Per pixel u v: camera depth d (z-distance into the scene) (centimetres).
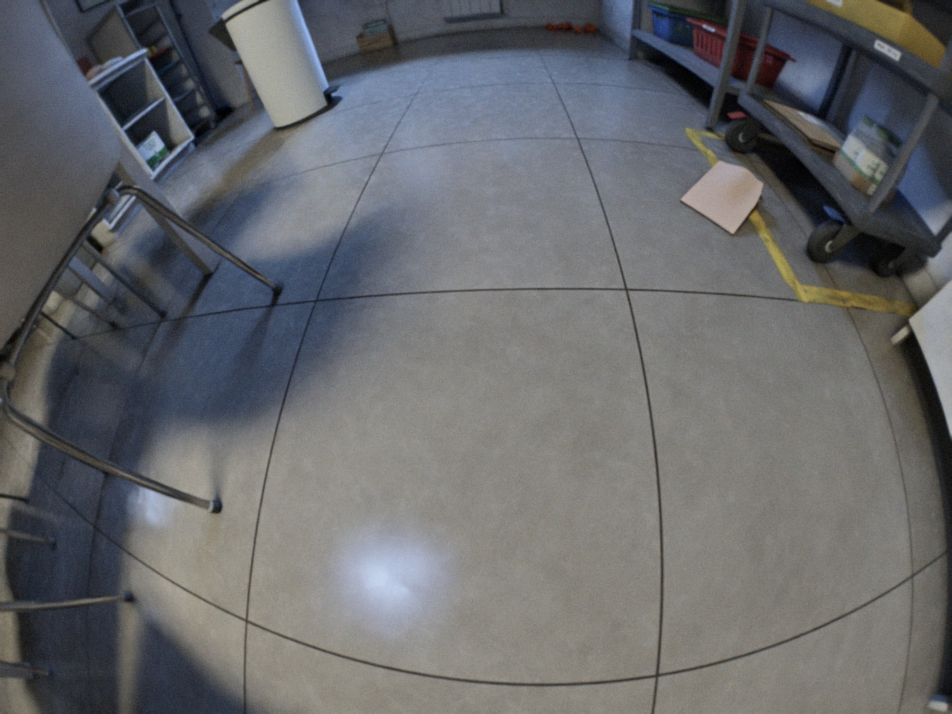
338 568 40.2
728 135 72.4
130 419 57.9
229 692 30.1
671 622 31.2
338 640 35.2
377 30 198.8
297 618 36.8
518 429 46.7
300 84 112.3
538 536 39.7
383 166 86.7
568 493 41.7
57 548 42.0
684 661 28.1
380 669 33.0
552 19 188.4
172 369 62.5
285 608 37.6
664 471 40.8
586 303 55.0
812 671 20.6
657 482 40.4
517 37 172.7
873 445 33.6
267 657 33.7
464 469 45.1
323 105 128.5
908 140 17.9
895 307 43.8
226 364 60.1
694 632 29.8
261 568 40.6
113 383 65.2
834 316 46.5
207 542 43.0
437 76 130.6
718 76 66.7
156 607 36.8
